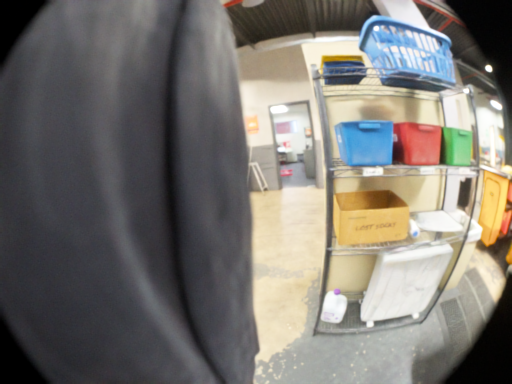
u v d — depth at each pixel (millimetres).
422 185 716
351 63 513
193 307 116
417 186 735
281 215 3096
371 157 559
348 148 585
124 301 62
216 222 136
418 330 505
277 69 3749
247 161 186
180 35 99
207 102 123
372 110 753
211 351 122
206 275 117
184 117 104
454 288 546
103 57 50
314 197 3713
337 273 1101
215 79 131
